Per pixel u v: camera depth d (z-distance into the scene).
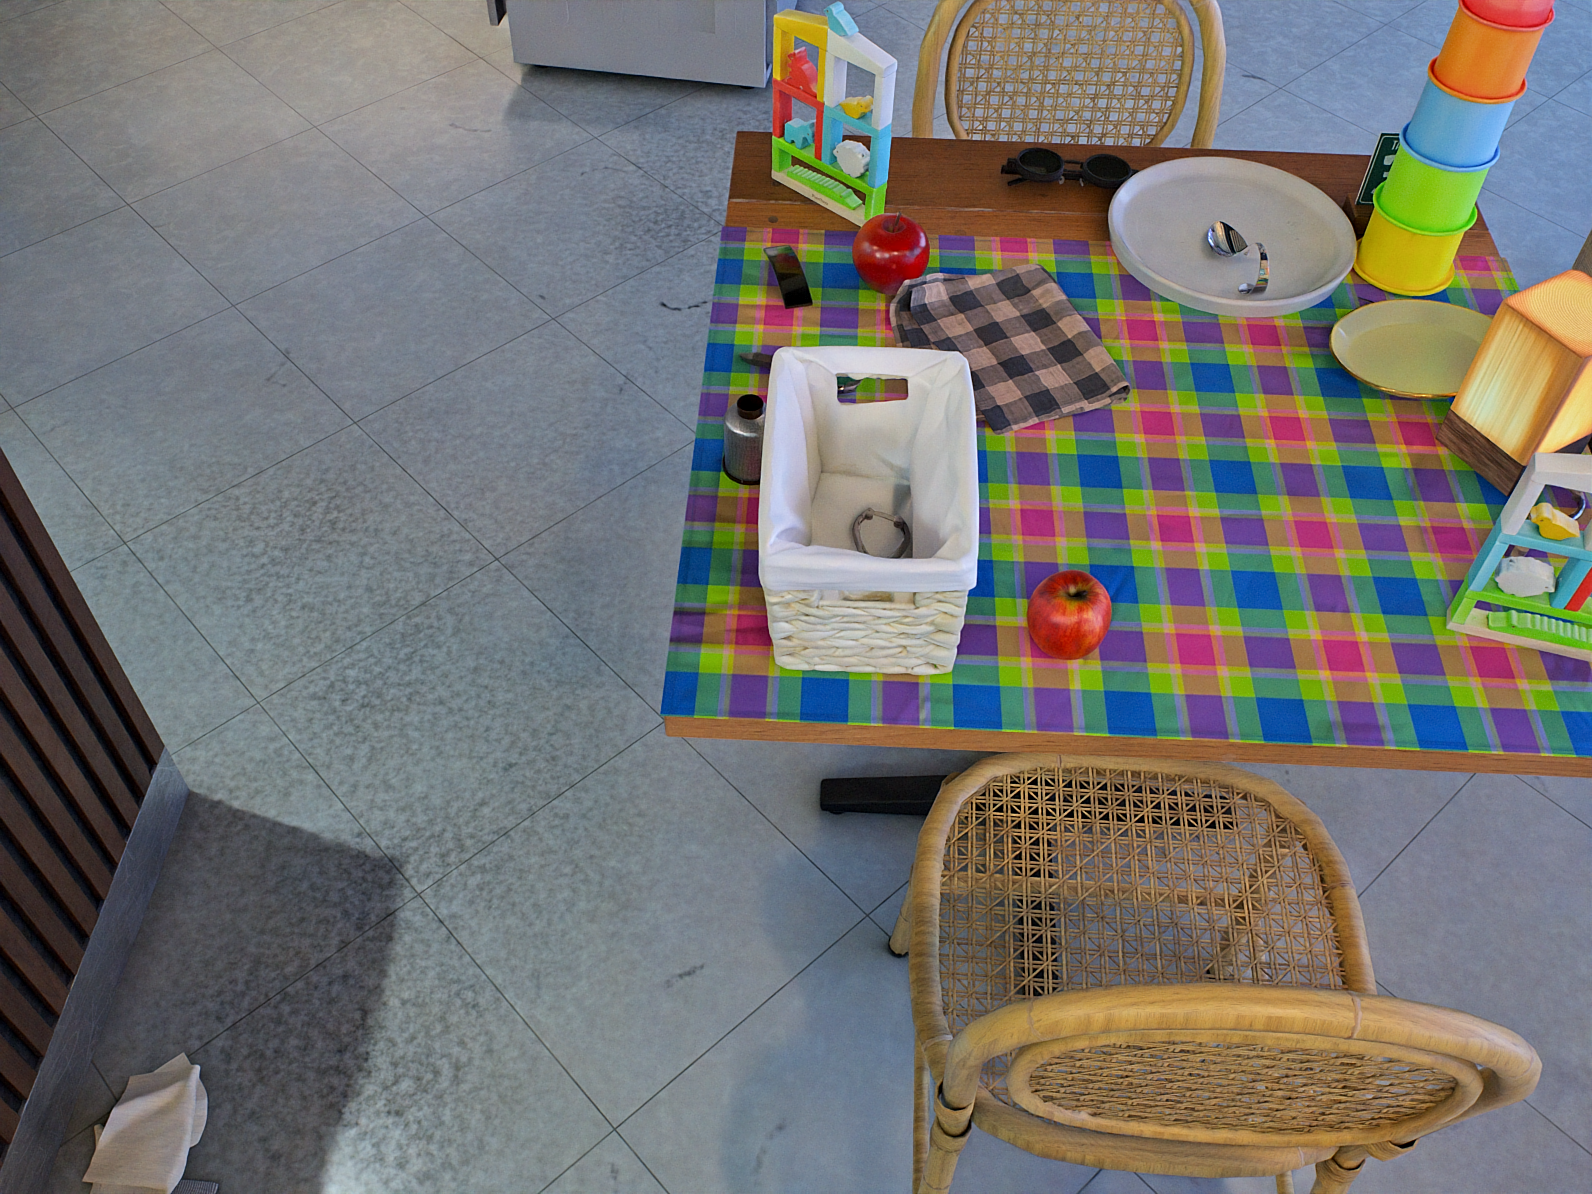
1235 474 1.298
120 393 2.444
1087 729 1.118
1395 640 1.179
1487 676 1.157
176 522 2.258
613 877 1.875
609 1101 1.688
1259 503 1.275
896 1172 1.642
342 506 2.286
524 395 2.456
